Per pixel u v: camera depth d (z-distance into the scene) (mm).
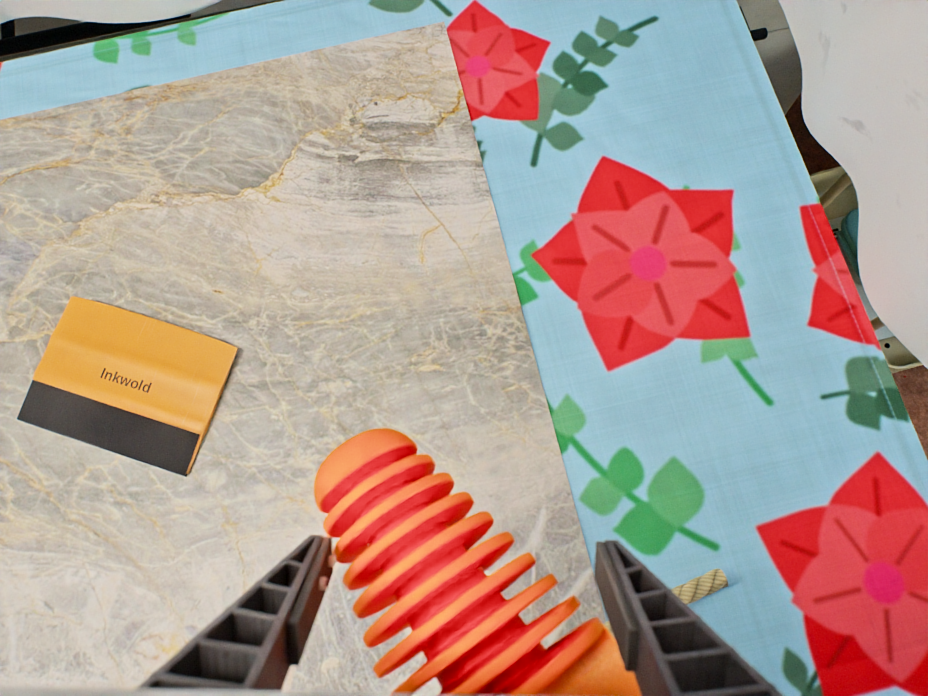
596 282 364
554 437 341
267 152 391
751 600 319
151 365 353
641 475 336
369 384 352
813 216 369
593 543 329
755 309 356
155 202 385
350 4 417
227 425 349
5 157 397
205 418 346
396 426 346
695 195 375
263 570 330
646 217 373
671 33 403
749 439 339
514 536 329
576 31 406
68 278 375
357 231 375
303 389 353
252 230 378
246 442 347
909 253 320
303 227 377
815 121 375
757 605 318
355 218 378
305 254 373
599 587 147
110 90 408
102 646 323
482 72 401
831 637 314
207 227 380
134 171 391
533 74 399
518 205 377
